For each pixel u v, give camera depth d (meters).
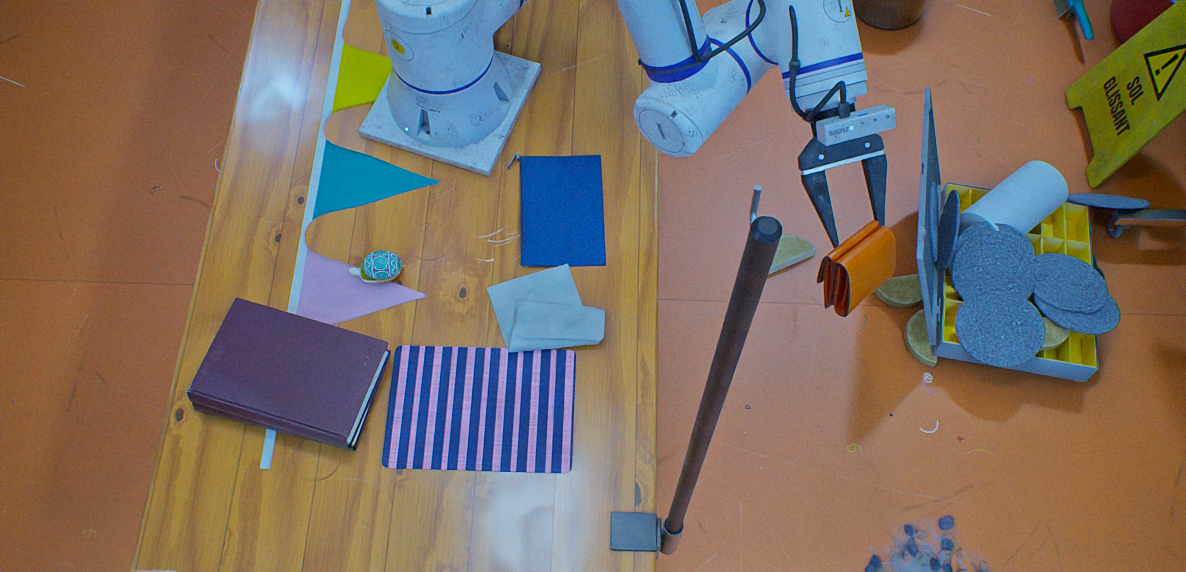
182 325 2.362
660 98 1.272
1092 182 2.505
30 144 2.575
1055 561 2.130
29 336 2.351
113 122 2.603
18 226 2.474
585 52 1.743
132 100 2.632
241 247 1.583
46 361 2.324
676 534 1.348
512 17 1.776
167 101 2.630
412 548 1.386
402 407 1.469
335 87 1.712
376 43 1.752
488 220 1.603
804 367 2.315
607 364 1.500
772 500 2.185
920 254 1.991
